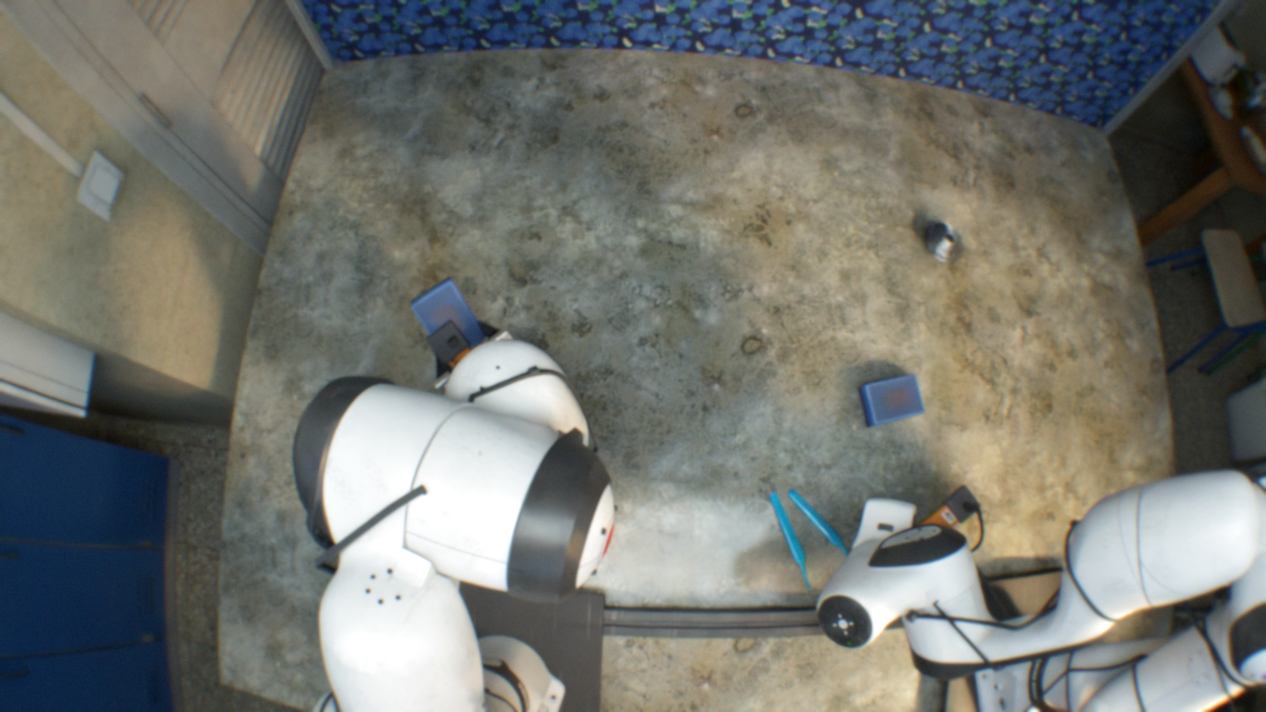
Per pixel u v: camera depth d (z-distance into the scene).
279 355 0.952
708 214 1.035
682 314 0.984
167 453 1.598
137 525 1.296
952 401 0.951
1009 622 0.512
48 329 0.591
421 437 0.330
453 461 0.325
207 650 1.426
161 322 0.839
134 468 1.314
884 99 1.123
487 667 0.661
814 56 1.113
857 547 0.683
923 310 0.995
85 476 1.097
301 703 0.787
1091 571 0.378
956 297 1.004
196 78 0.837
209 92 0.887
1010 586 0.819
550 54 1.134
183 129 0.830
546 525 0.315
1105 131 1.124
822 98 1.116
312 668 0.807
